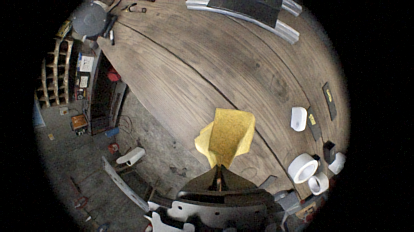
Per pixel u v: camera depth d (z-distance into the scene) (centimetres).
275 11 9.1
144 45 26.0
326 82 10.1
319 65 10.2
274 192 24.4
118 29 27.7
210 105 24.9
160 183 195.7
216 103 24.3
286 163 20.9
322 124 13.4
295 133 18.3
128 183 180.8
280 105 18.7
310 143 16.4
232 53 19.6
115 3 23.6
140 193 181.8
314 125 14.7
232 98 22.7
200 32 20.2
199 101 25.6
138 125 161.9
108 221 77.9
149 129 154.5
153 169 185.4
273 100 19.2
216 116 23.8
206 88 24.1
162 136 148.7
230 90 22.4
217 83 23.0
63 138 82.9
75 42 39.2
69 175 78.1
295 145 18.8
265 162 23.4
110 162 179.6
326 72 9.4
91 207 74.6
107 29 28.4
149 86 29.3
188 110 27.2
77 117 97.4
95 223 55.3
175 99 27.6
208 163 29.8
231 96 22.7
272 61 16.6
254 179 26.0
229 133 18.2
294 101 16.8
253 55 18.0
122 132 189.4
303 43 10.8
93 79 69.5
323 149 13.6
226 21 17.1
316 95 13.1
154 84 28.6
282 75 16.6
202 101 25.3
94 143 177.9
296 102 16.6
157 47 24.9
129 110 161.1
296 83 15.4
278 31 12.4
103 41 33.1
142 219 129.0
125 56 29.8
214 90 23.6
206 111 25.7
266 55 16.8
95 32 21.2
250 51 18.0
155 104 30.3
